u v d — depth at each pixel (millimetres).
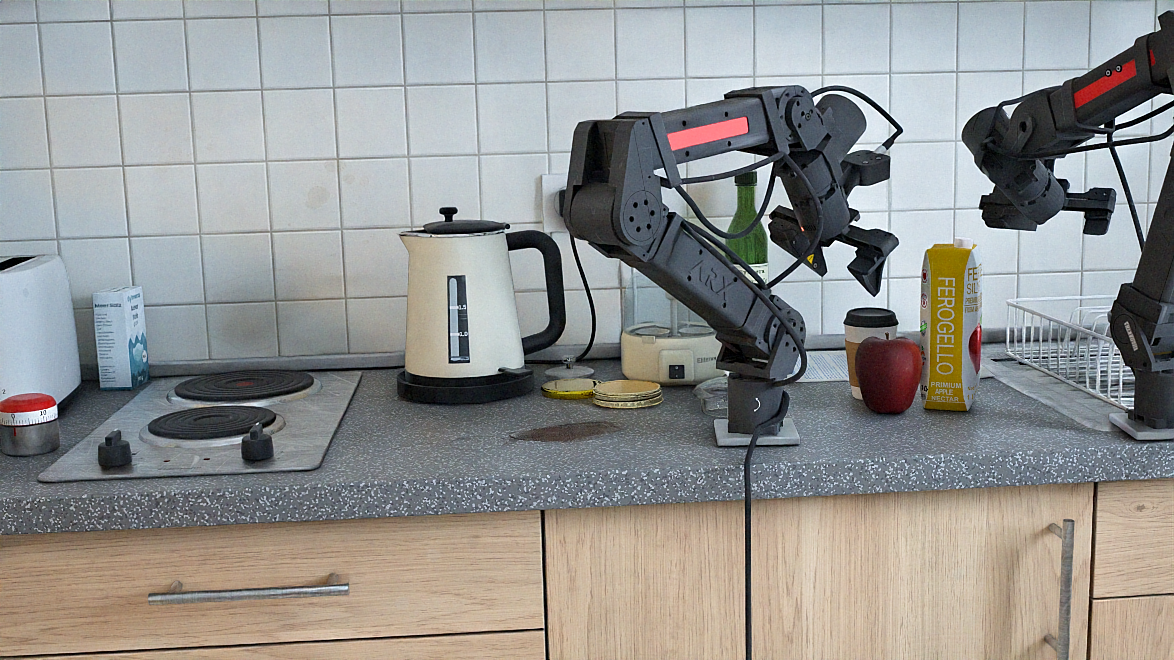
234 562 1351
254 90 1832
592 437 1463
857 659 1423
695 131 1297
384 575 1366
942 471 1353
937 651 1429
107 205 1843
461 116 1860
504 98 1861
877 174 1486
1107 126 1481
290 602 1363
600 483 1327
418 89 1849
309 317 1891
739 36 1872
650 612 1395
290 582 1359
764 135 1361
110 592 1346
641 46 1863
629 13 1854
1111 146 1443
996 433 1431
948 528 1406
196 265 1866
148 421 1576
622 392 1605
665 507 1377
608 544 1379
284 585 1359
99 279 1859
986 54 1903
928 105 1909
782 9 1870
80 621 1349
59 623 1348
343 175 1861
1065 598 1383
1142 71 1359
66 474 1347
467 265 1642
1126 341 1398
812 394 1649
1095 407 1554
